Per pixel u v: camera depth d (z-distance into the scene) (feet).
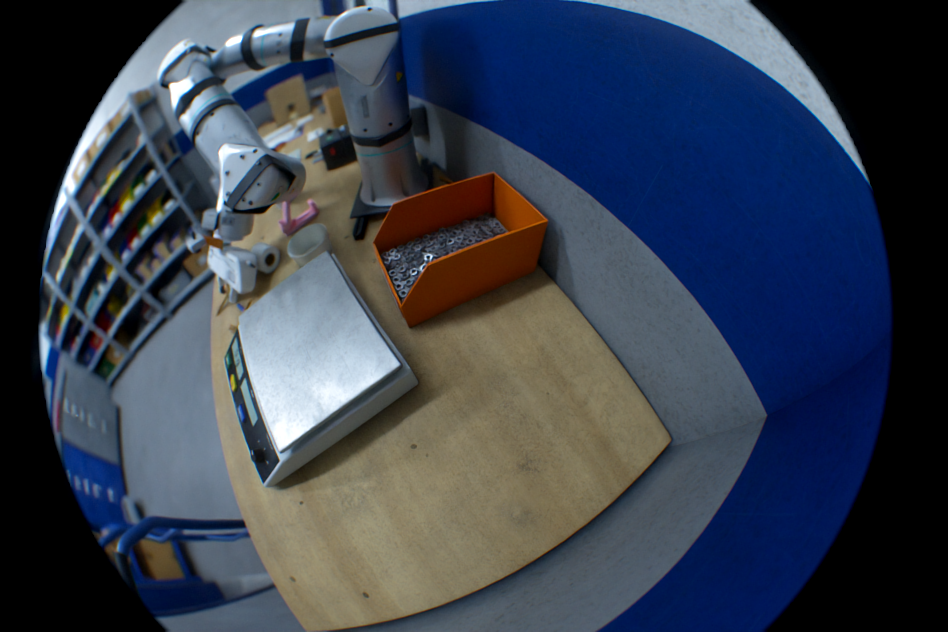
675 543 0.433
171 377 4.150
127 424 3.153
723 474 0.517
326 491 1.001
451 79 1.259
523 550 0.880
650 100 0.499
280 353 1.048
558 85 0.752
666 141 0.549
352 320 1.121
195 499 2.818
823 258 0.203
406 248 1.544
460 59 1.067
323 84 4.576
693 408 0.895
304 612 0.623
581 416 1.166
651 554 0.470
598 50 0.502
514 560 0.858
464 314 1.436
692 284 0.729
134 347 4.148
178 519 0.630
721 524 0.338
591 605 0.412
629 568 0.480
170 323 4.982
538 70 0.768
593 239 1.108
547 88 0.805
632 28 0.338
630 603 0.325
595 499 0.970
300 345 1.066
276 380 0.986
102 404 2.312
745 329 0.561
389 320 1.428
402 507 0.987
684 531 0.449
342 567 0.813
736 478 0.436
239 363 1.116
